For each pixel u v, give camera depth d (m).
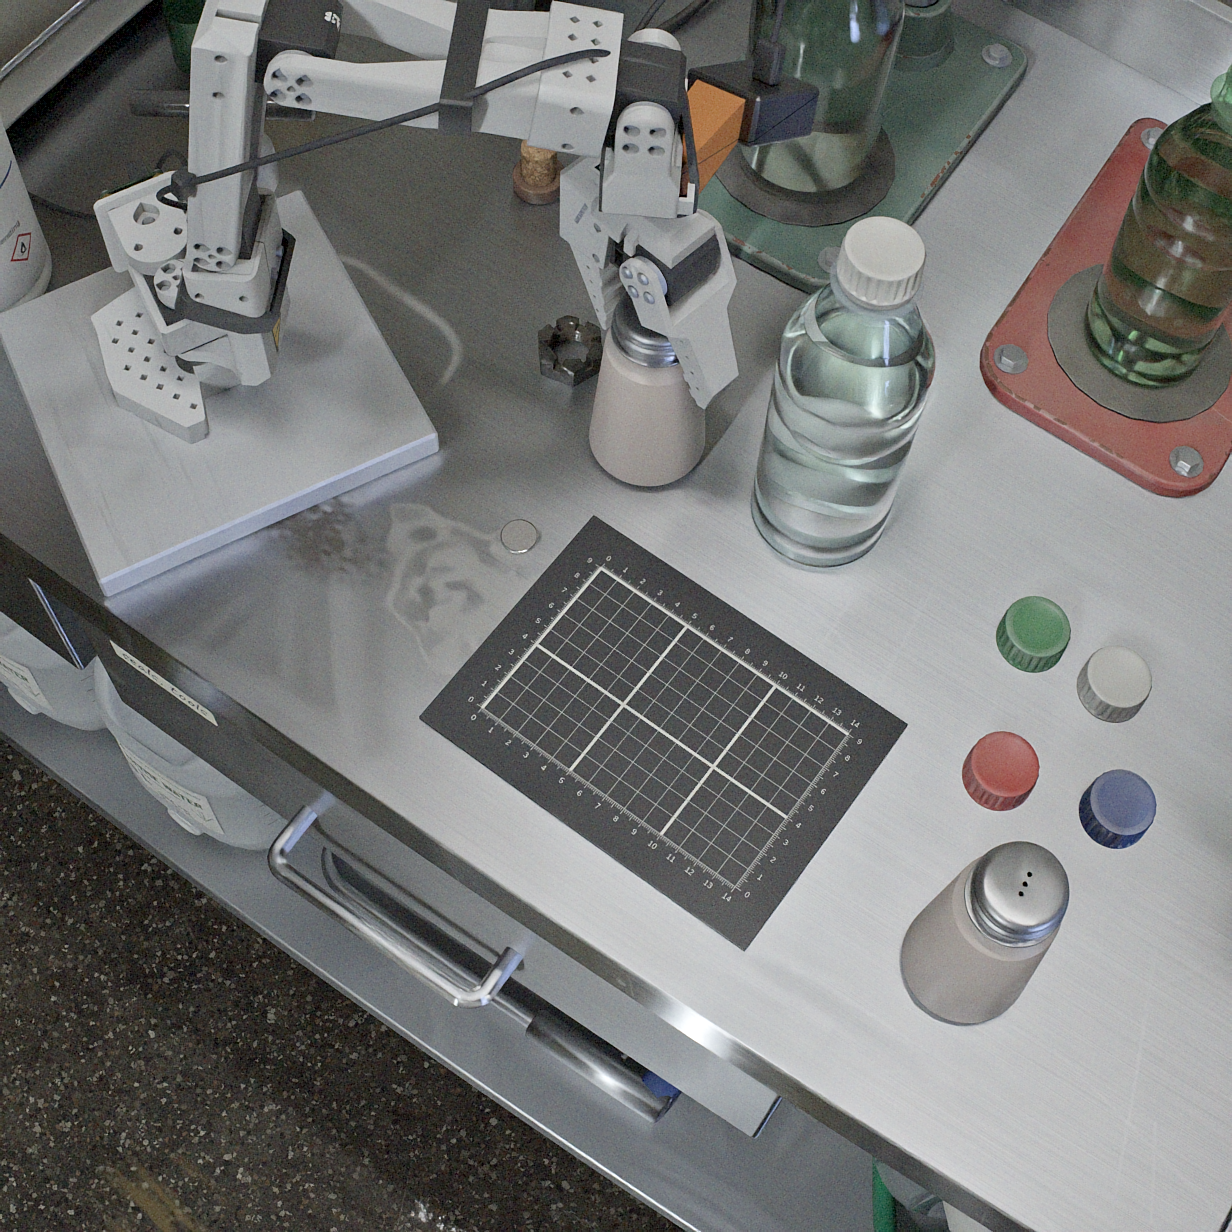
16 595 0.923
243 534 0.819
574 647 0.797
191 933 1.631
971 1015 0.710
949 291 0.900
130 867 1.659
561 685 0.788
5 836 1.668
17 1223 1.498
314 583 0.812
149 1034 1.585
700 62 0.971
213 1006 1.600
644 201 0.669
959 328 0.889
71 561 0.814
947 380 0.874
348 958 1.422
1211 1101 0.710
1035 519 0.838
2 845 1.664
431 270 0.896
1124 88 0.976
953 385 0.873
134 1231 1.500
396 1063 1.581
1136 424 0.851
